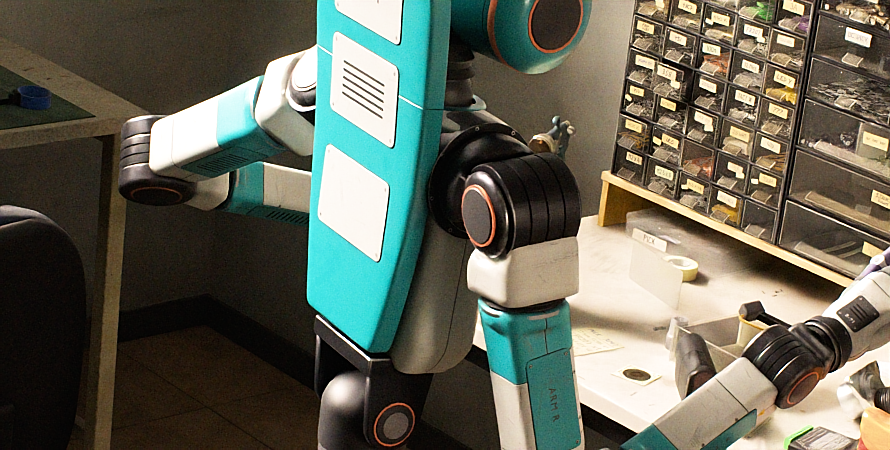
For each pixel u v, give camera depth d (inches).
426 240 95.87
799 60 129.79
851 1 127.49
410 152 93.56
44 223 110.89
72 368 117.60
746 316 103.65
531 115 163.56
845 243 132.92
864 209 128.44
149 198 113.73
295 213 118.20
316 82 100.25
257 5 186.14
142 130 112.83
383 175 95.60
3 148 143.77
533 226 90.79
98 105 150.87
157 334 194.33
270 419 181.07
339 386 101.02
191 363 189.60
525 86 163.60
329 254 99.94
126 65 183.64
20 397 114.94
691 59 135.06
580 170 160.58
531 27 93.65
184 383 185.73
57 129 146.04
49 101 148.82
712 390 99.57
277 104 104.56
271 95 105.19
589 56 158.32
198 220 193.86
